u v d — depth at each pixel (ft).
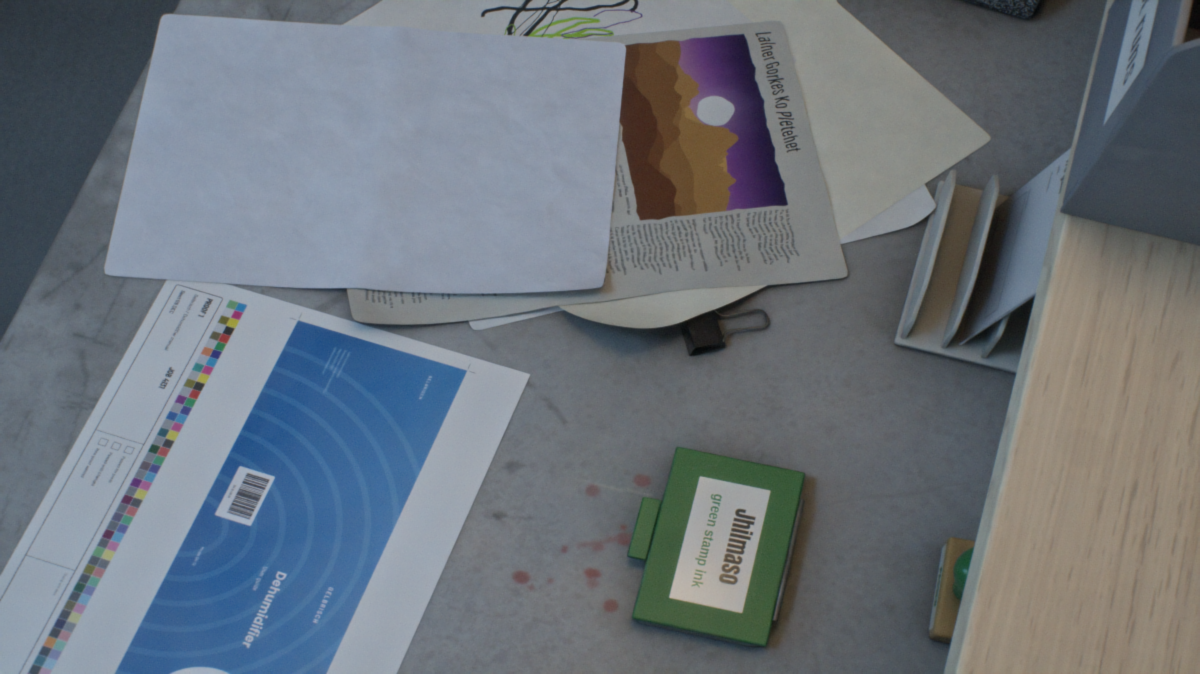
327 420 3.306
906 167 3.576
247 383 3.335
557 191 3.518
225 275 3.430
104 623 3.128
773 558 3.156
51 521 3.207
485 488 3.258
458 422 3.312
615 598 3.174
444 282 3.422
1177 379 1.622
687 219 3.505
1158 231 1.677
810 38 3.707
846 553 3.223
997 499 1.572
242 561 3.184
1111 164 1.584
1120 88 1.573
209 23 3.683
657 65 3.661
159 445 3.276
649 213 3.507
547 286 3.393
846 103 3.639
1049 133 3.625
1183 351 1.635
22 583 3.155
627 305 3.395
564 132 3.578
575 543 3.217
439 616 3.151
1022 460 1.583
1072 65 3.699
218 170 3.530
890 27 3.729
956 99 3.655
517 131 3.576
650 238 3.486
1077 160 1.687
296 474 3.258
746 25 3.712
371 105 3.591
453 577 3.183
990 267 3.392
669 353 3.387
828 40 3.706
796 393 3.358
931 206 3.512
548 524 3.232
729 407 3.342
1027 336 1.689
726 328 3.413
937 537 3.241
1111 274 1.668
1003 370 3.380
